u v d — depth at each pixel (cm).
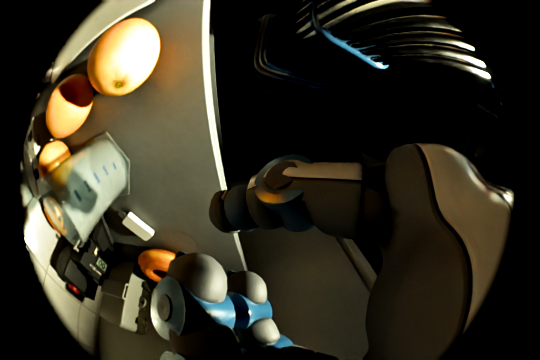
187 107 11.2
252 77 69.8
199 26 7.2
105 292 11.4
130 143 11.1
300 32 28.3
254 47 55.0
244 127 93.3
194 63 9.2
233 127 91.7
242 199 6.5
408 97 98.6
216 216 6.8
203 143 13.3
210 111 12.8
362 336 17.6
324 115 98.9
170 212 16.5
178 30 6.8
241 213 6.4
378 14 9.1
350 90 90.7
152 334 16.8
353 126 107.6
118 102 8.5
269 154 107.0
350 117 102.9
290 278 35.2
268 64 56.1
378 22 10.6
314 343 19.3
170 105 10.7
